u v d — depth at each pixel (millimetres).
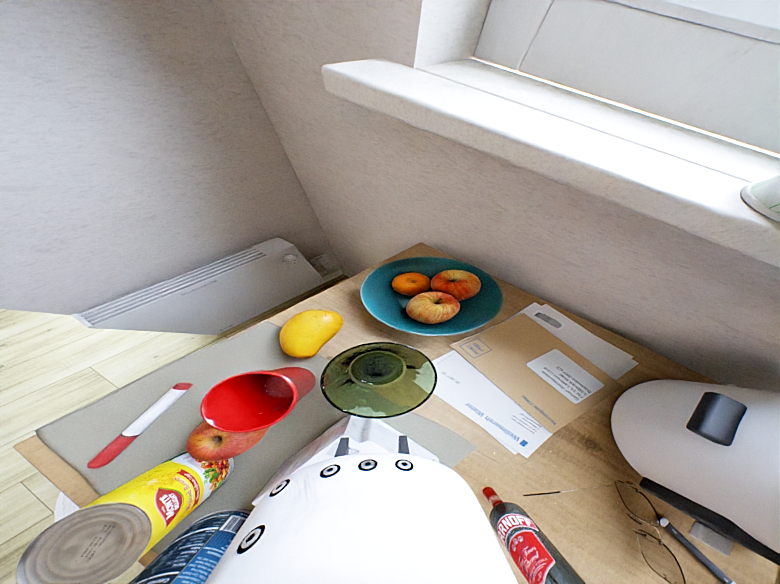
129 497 179
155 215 425
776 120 182
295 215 636
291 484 74
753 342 298
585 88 219
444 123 186
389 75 198
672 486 240
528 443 301
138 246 459
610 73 203
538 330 381
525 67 227
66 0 212
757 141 196
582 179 171
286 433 280
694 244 229
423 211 404
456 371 337
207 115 342
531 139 168
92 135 295
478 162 268
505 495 274
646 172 161
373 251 713
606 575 249
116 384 872
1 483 715
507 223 330
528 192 270
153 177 371
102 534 165
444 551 52
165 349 948
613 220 249
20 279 392
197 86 309
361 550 51
